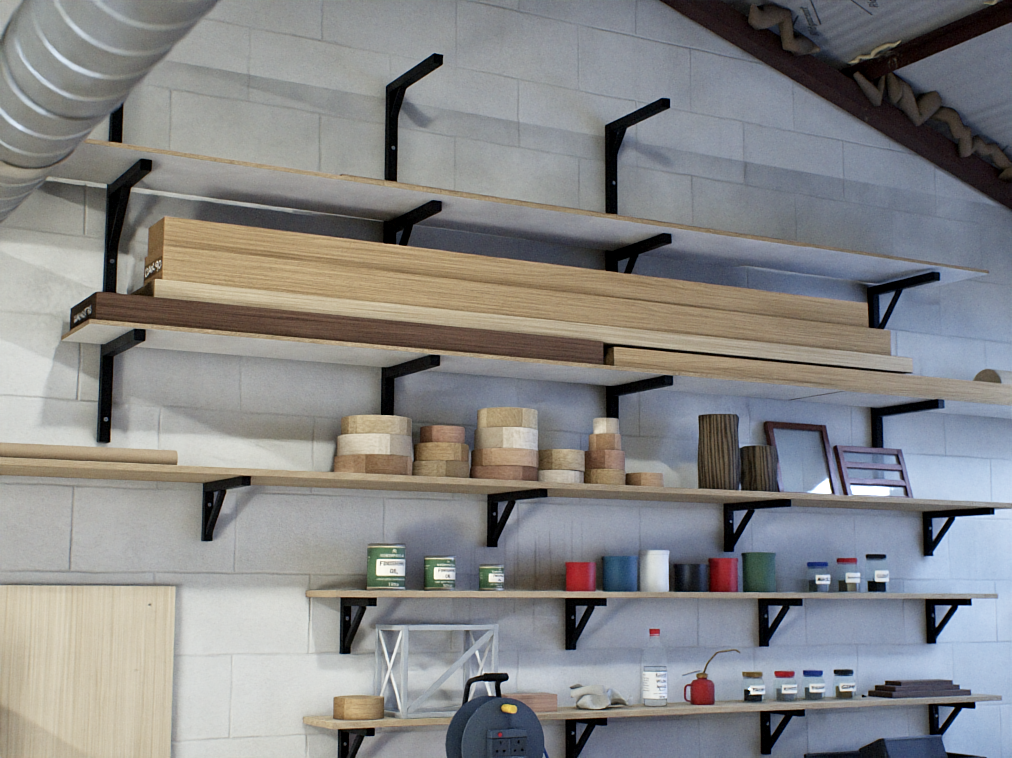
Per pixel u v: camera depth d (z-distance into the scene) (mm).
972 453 5684
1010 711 5626
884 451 5401
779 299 4955
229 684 4200
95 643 4018
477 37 4835
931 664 5463
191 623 4168
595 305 4582
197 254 3983
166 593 4126
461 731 4204
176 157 3902
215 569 4218
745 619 5084
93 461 3751
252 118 4428
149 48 2126
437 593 4298
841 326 5057
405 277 4276
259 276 4061
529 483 4346
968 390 5272
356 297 4195
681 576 4812
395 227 4518
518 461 4451
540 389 4798
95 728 3993
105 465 3763
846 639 5286
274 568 4302
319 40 4562
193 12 2008
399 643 4463
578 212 4470
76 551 4040
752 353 4840
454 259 4388
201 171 4030
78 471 3834
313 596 4283
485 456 4461
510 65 4884
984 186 5775
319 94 4542
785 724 4971
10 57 2369
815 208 5445
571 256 4913
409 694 4459
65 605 3992
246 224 4381
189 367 4249
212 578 4211
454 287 4350
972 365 5737
